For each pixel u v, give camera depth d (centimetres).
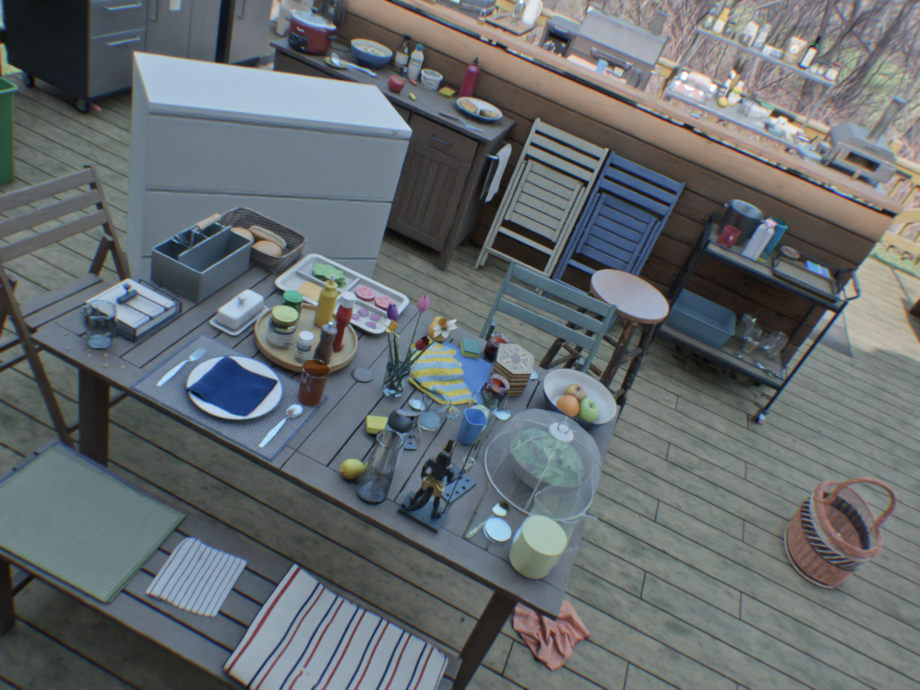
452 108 396.0
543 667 244.9
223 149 286.4
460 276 429.1
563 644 251.9
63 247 340.5
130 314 204.3
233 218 259.6
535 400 236.0
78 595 172.1
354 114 311.8
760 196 386.1
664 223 402.2
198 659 169.0
